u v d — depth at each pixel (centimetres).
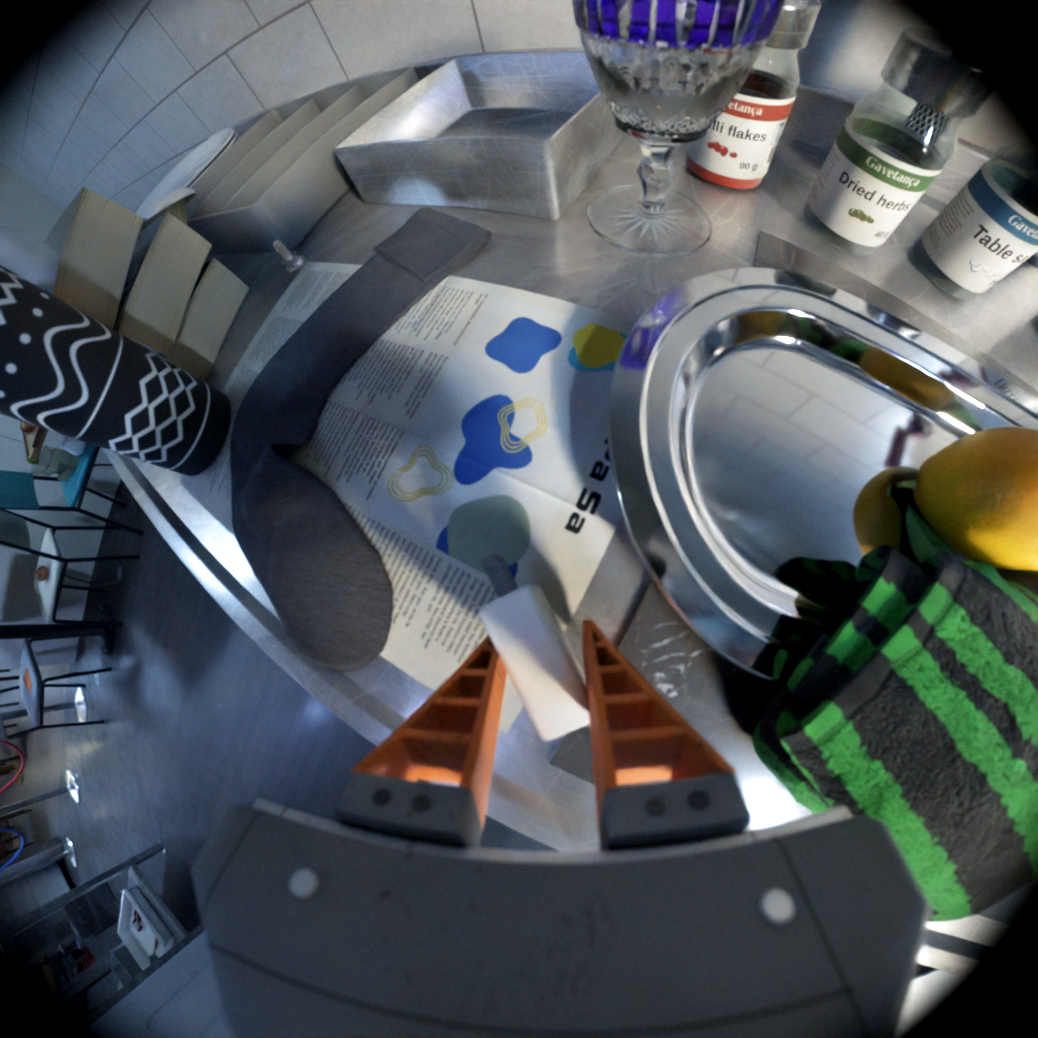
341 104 23.9
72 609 155.2
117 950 80.1
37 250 21.9
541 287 18.5
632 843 5.4
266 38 20.6
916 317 12.7
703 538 12.6
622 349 14.4
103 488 160.1
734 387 14.9
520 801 13.7
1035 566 6.2
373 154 18.1
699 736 7.3
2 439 95.1
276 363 21.7
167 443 17.7
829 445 13.4
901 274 13.5
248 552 19.3
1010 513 6.6
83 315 11.0
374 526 17.9
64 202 71.3
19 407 9.2
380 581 17.1
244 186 22.4
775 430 14.1
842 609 12.0
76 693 152.2
